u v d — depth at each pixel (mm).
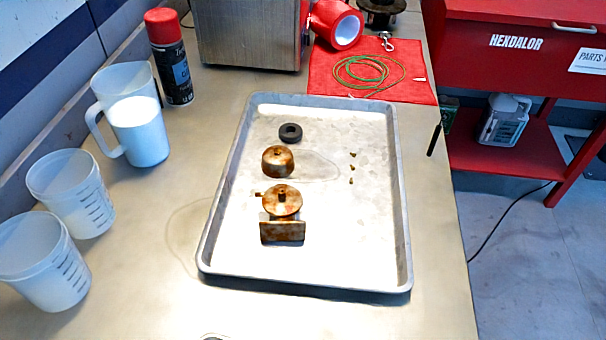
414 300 556
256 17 857
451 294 563
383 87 923
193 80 933
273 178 711
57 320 526
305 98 848
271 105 863
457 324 532
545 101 1933
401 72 971
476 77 1376
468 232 1723
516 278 1569
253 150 762
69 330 517
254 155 752
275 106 861
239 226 636
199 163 740
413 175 727
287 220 592
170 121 824
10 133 626
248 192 687
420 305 550
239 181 705
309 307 547
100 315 533
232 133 801
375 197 684
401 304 551
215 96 889
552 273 1586
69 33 735
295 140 773
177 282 570
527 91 1385
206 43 922
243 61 943
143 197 679
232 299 553
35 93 669
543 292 1527
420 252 611
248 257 597
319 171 726
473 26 1247
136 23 967
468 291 566
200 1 848
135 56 930
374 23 1141
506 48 1283
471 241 1691
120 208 662
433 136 727
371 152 764
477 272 1586
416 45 1067
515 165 1747
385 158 753
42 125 695
